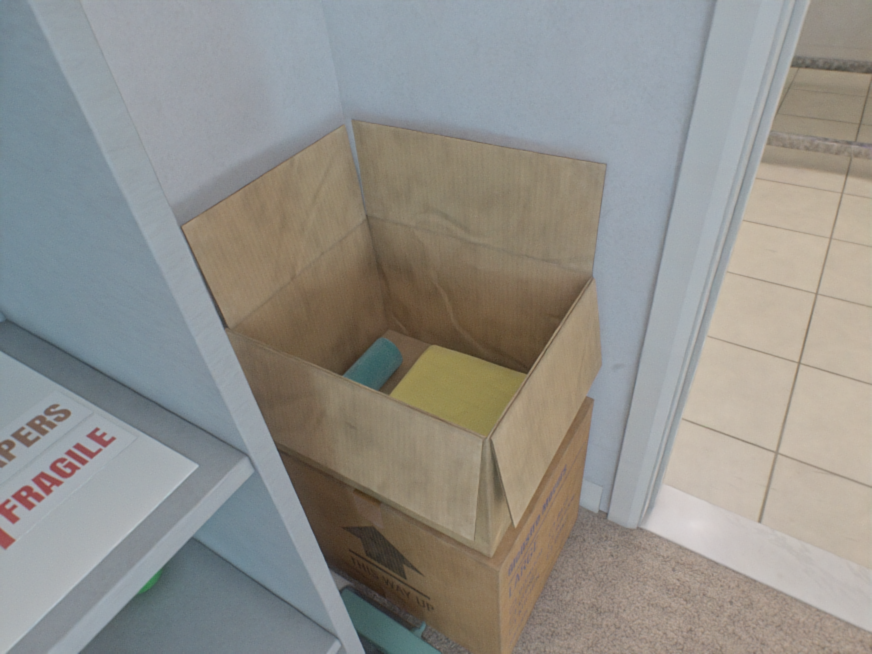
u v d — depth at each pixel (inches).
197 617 26.31
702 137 25.11
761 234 73.14
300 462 35.25
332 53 33.61
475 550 30.26
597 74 26.37
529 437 26.62
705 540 44.23
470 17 27.93
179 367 15.16
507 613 34.22
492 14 27.27
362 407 26.26
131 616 26.58
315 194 32.53
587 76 26.66
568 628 40.47
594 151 28.67
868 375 55.09
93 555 14.46
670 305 31.10
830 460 48.67
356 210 35.94
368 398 25.75
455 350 40.74
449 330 39.76
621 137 27.53
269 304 31.72
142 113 25.36
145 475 16.14
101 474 16.28
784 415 52.40
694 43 23.60
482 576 30.79
